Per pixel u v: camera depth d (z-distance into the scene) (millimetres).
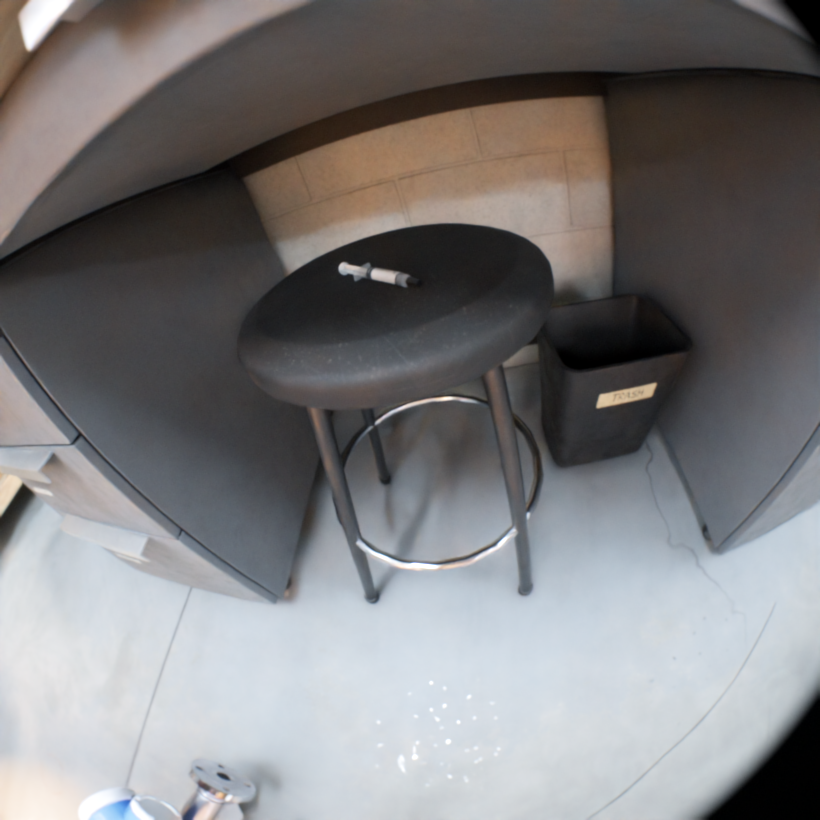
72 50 73
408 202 729
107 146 142
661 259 461
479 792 218
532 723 290
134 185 300
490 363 211
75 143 104
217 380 550
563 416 557
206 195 574
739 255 244
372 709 401
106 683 491
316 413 336
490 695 360
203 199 565
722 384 332
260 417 656
